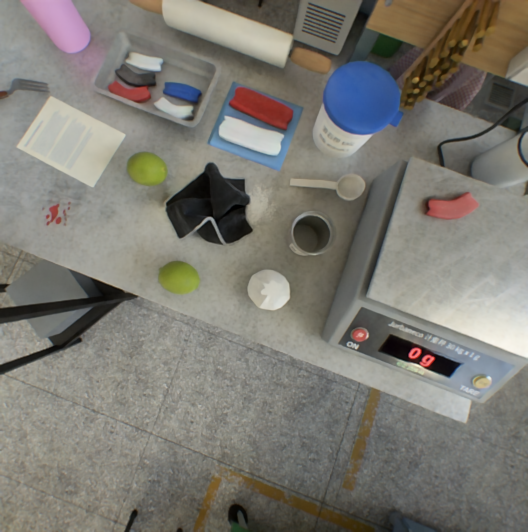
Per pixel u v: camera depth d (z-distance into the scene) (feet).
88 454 3.666
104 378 3.790
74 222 1.412
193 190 1.433
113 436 3.701
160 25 1.566
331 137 1.323
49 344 3.828
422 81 1.187
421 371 1.195
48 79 1.507
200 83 1.513
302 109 1.522
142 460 3.674
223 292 1.387
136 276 1.386
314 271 1.412
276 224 1.438
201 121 1.499
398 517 3.482
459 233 1.100
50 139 1.462
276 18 4.560
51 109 1.483
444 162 1.505
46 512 3.568
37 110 1.483
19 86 1.422
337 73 1.196
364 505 3.674
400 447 3.776
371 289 1.064
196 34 1.465
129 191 1.440
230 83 1.532
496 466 3.777
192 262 1.402
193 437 3.725
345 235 1.440
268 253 1.418
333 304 1.329
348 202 1.463
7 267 3.944
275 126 1.482
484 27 0.912
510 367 1.115
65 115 1.481
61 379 3.774
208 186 1.433
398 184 1.181
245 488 3.663
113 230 1.412
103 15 1.564
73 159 1.451
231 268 1.403
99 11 1.567
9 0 1.561
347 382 3.865
